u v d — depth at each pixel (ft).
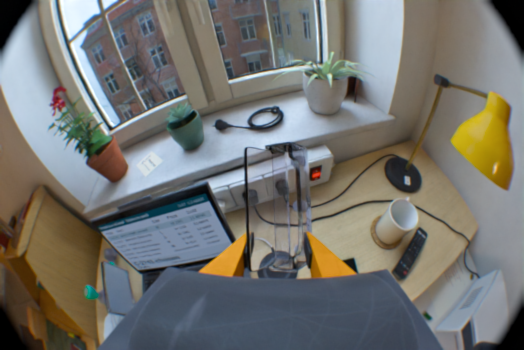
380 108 1.617
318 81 1.345
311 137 1.448
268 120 1.706
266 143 1.475
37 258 0.554
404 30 0.817
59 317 0.718
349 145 1.752
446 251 0.916
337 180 1.654
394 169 1.519
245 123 1.735
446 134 1.289
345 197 1.519
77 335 0.634
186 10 1.076
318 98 1.477
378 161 1.716
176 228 1.014
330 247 1.261
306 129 1.523
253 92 1.900
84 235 1.385
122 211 0.880
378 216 1.312
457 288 0.814
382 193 1.463
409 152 1.719
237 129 1.686
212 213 1.005
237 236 1.452
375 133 1.711
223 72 1.639
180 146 1.680
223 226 1.071
